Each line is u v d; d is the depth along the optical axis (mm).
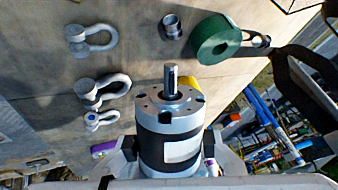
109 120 568
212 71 536
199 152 146
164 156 129
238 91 725
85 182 116
